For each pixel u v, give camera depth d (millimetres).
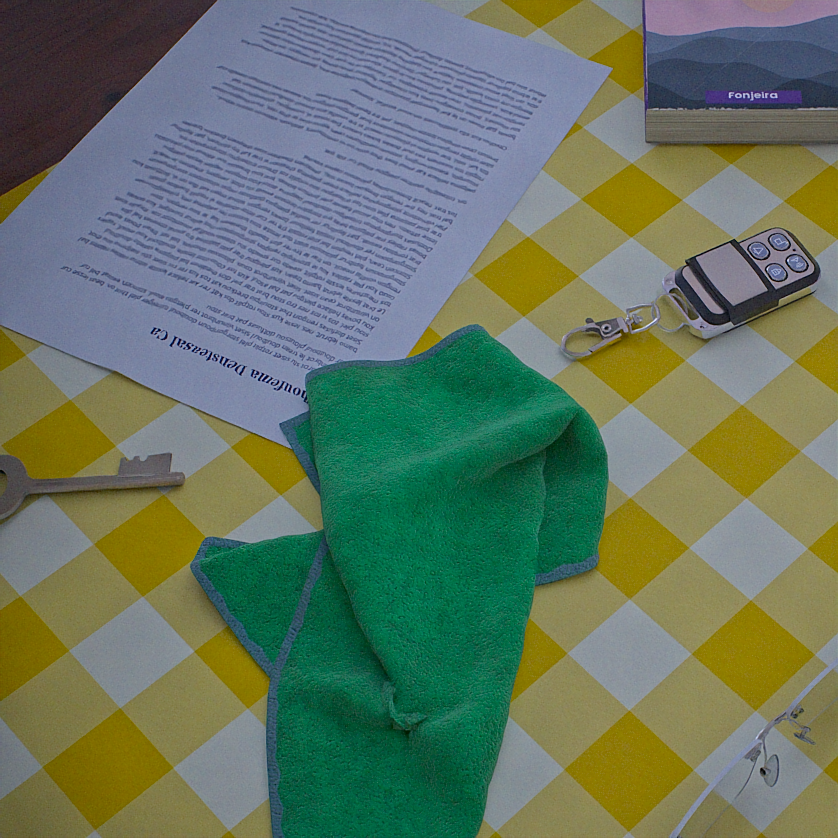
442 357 702
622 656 627
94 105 799
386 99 803
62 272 734
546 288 734
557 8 845
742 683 621
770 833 587
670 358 712
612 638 632
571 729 609
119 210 757
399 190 767
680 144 789
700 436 688
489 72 815
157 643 627
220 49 822
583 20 840
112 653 624
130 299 726
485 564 642
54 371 702
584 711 614
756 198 769
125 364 702
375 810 585
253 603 631
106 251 742
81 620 632
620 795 594
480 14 841
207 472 673
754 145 789
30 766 597
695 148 787
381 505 634
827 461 682
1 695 613
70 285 730
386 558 628
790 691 620
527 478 660
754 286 717
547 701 616
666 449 684
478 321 723
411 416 681
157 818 586
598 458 663
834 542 659
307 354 709
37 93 804
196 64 816
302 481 672
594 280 738
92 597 638
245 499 666
